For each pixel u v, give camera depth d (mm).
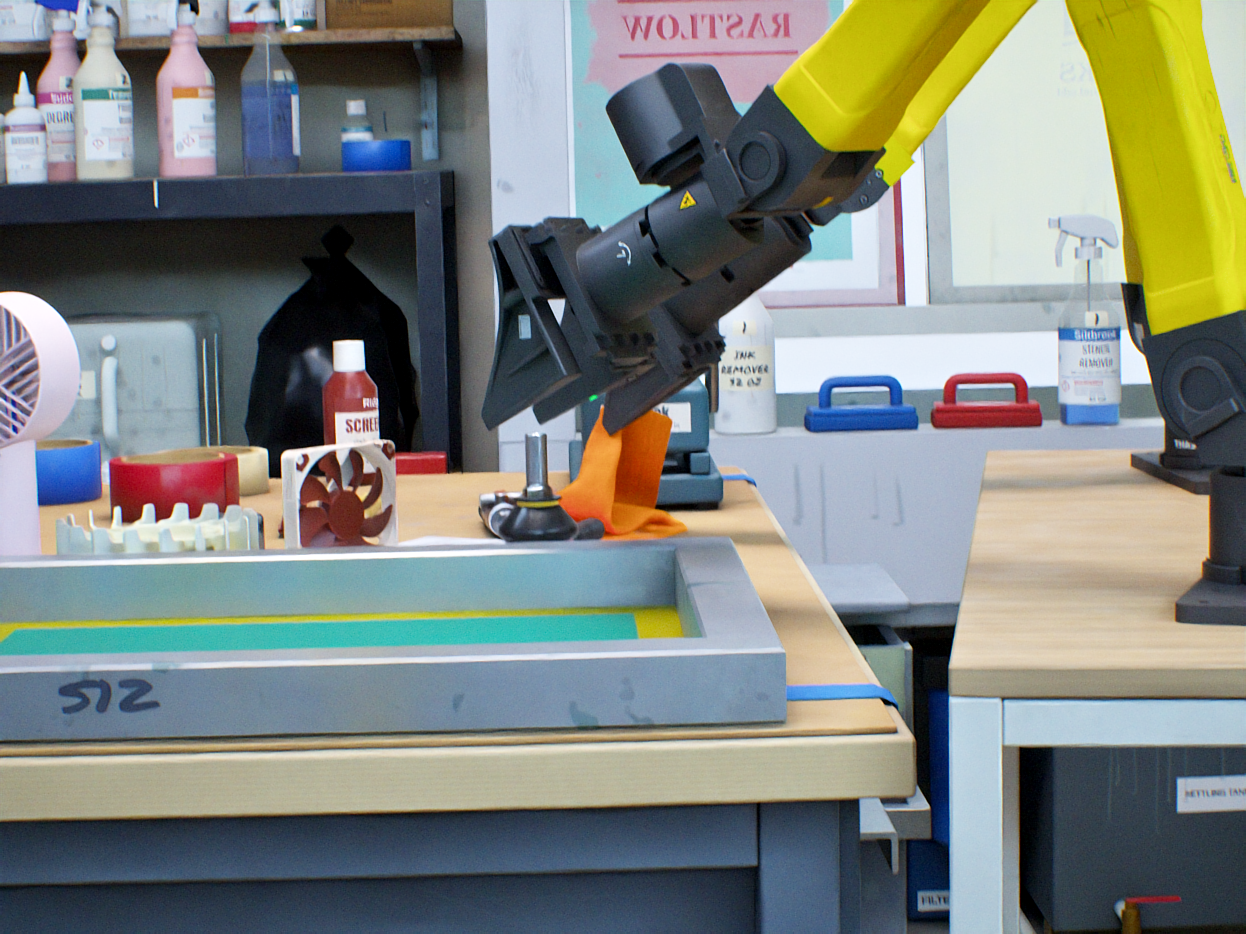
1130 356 4422
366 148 4065
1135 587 1515
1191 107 1455
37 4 4106
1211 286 1444
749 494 2272
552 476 2439
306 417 4086
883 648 2563
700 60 4256
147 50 4252
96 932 1397
